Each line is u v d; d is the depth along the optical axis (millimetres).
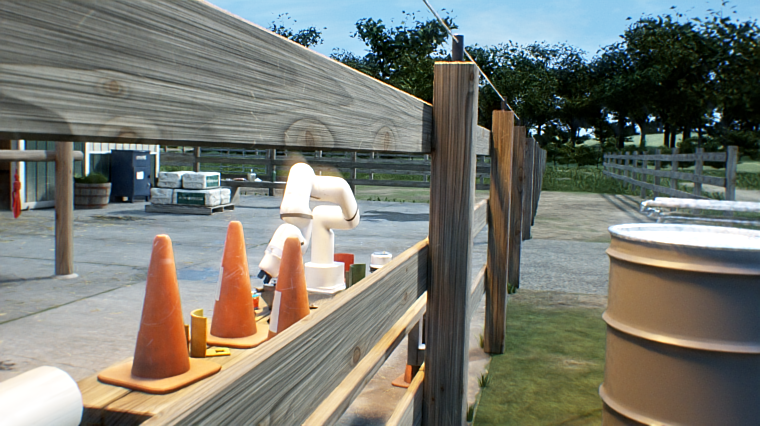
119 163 13204
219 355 1620
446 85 1873
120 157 13192
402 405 1703
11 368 3382
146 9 550
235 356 1625
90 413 1294
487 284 3871
